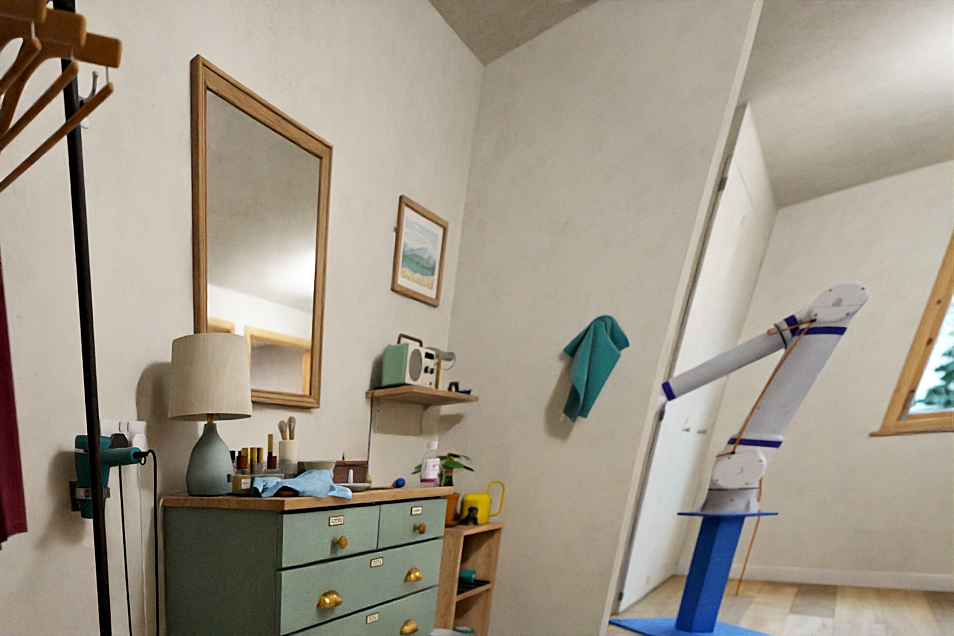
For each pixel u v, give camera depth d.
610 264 2.088
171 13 1.333
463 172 2.322
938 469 3.534
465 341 2.467
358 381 2.115
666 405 2.969
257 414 1.778
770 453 2.471
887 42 2.339
